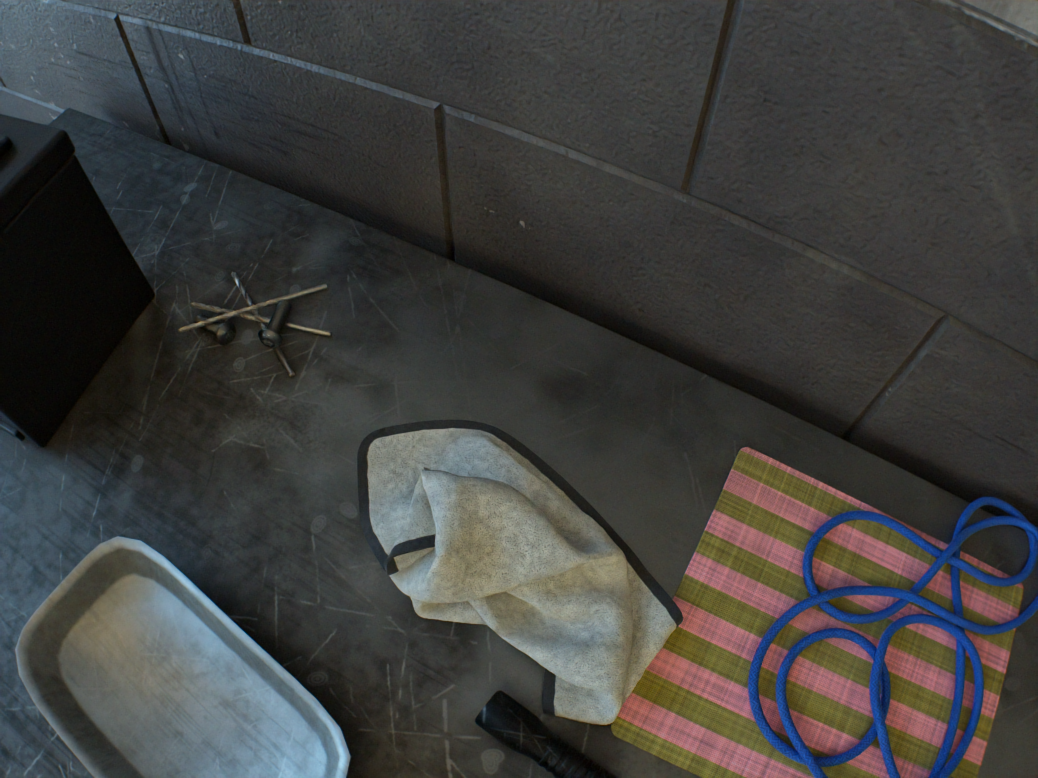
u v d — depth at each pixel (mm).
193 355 581
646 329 625
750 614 479
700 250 517
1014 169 331
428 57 493
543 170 533
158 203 671
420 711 447
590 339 593
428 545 462
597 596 466
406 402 561
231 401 559
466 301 610
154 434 543
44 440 529
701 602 483
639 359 584
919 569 493
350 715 444
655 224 520
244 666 444
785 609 480
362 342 588
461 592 448
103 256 528
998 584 476
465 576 448
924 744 428
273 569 493
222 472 529
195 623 457
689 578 492
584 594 468
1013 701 440
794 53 356
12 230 430
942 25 295
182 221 658
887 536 506
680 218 502
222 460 534
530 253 622
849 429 589
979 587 484
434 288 617
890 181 386
